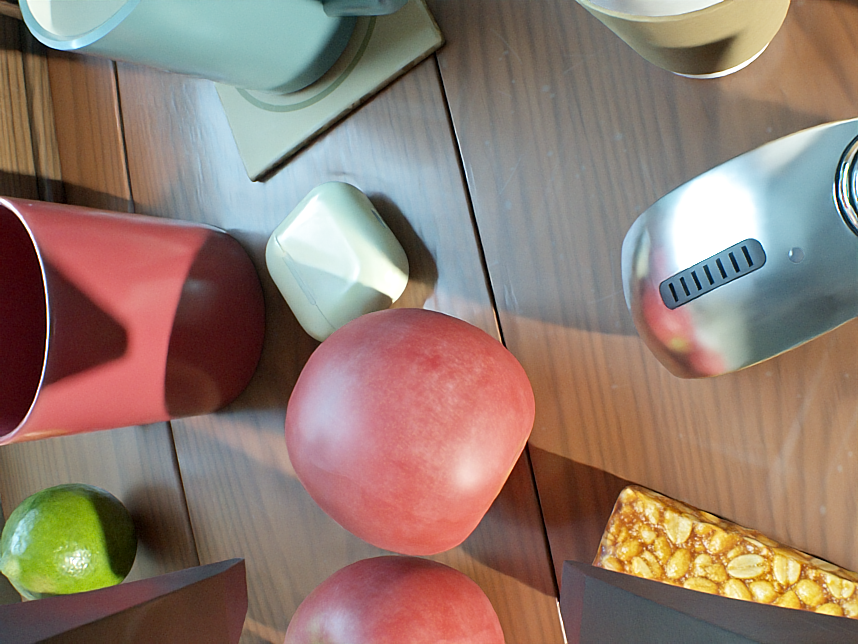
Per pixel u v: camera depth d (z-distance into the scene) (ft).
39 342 0.891
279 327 0.913
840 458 0.613
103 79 1.082
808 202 0.450
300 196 0.895
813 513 0.624
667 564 0.644
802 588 0.586
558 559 0.744
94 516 0.933
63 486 0.963
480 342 0.638
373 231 0.779
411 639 0.618
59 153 1.137
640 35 0.508
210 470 0.975
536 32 0.747
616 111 0.709
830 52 0.609
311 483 0.633
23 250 0.836
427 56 0.805
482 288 0.782
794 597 0.589
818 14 0.613
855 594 0.565
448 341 0.624
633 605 0.301
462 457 0.581
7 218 0.767
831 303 0.451
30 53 1.126
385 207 0.837
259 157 0.906
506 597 0.772
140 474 1.046
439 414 0.583
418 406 0.585
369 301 0.779
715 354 0.518
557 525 0.744
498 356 0.636
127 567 0.969
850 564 0.607
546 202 0.746
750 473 0.653
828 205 0.444
